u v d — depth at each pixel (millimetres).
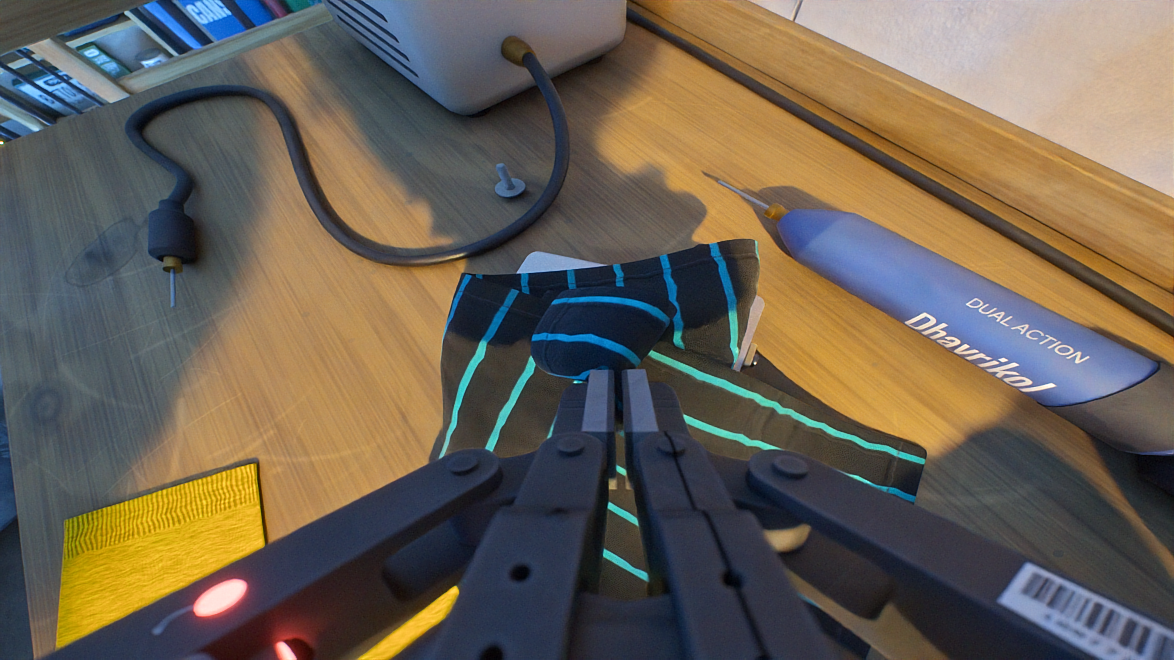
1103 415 130
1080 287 173
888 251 153
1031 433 152
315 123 273
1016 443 151
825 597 58
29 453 193
